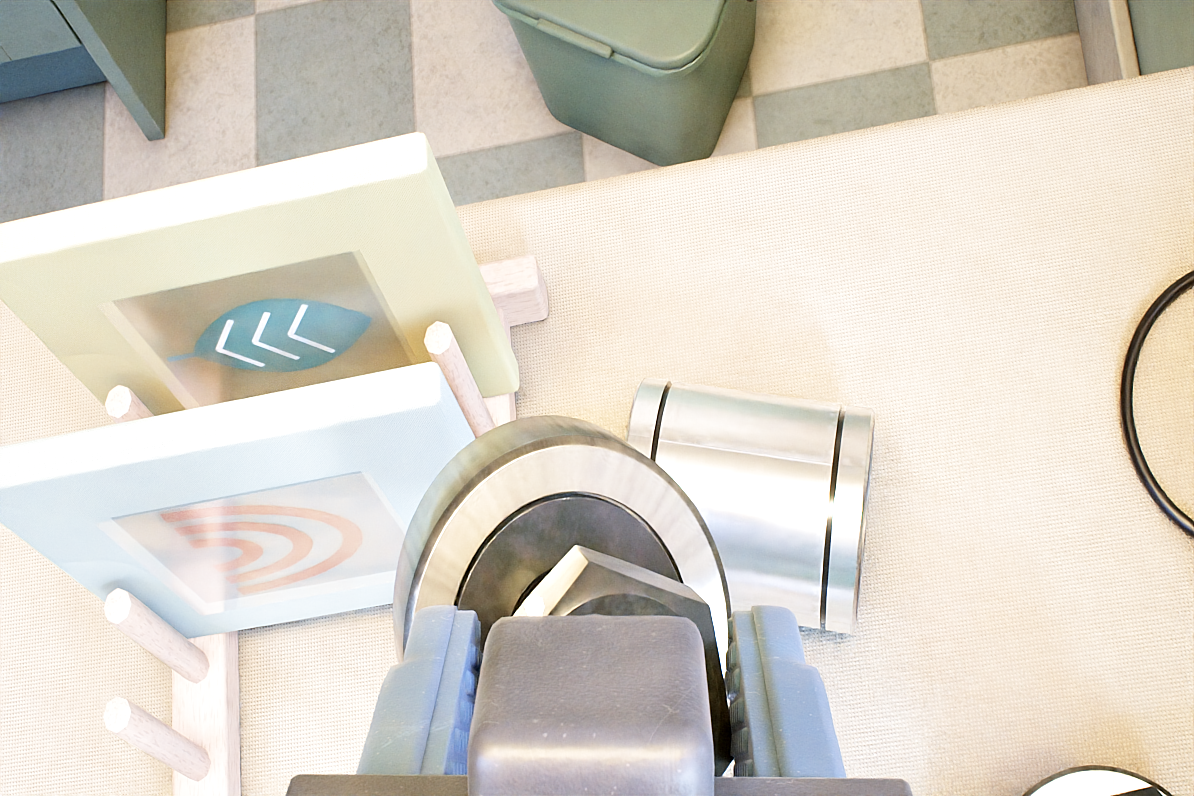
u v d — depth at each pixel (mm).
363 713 486
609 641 181
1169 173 482
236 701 491
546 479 286
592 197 518
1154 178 482
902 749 452
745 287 499
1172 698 442
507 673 175
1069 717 446
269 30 1626
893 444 476
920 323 485
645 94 1377
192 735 480
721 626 294
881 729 455
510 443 292
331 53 1604
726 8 1321
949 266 488
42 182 1631
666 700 168
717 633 294
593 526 287
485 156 1539
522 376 506
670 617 186
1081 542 458
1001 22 1470
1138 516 457
